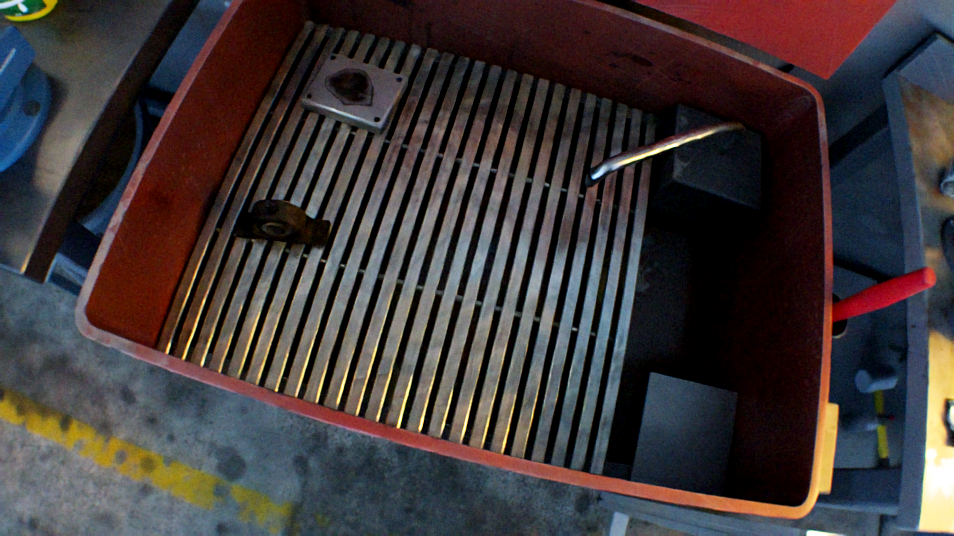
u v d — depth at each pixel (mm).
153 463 1144
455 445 436
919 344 525
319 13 724
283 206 580
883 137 708
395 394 596
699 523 799
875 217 1048
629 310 666
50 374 1159
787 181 664
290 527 1153
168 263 565
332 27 749
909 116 625
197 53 1089
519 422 605
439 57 753
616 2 747
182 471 1151
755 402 610
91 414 1150
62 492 1075
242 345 587
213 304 596
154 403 1189
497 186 693
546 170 711
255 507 1154
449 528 1206
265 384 578
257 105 687
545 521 1240
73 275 973
